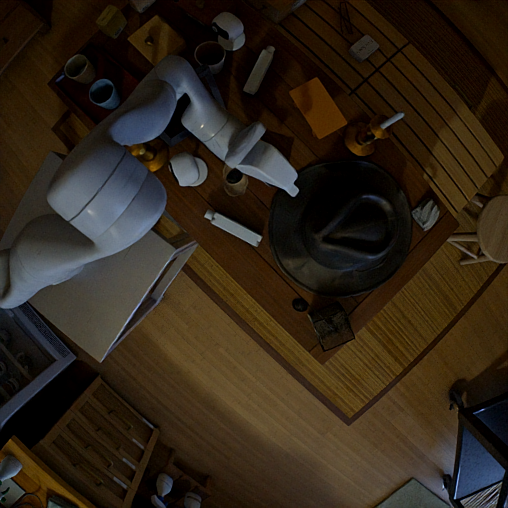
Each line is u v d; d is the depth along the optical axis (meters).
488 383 1.721
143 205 0.338
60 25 1.476
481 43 1.505
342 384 1.700
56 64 1.504
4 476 0.836
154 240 0.893
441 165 1.171
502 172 1.590
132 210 0.332
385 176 0.861
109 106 0.808
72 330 0.918
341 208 0.749
